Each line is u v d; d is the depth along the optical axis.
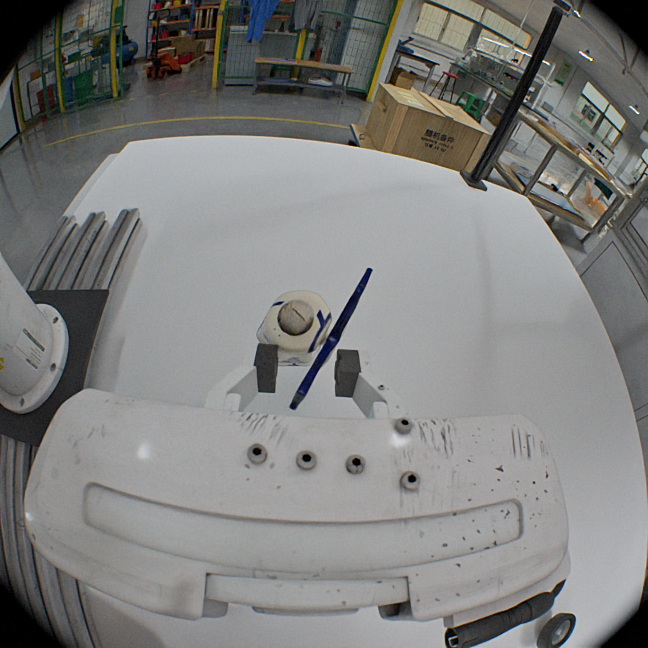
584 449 0.325
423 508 0.079
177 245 0.365
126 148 0.482
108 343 0.277
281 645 0.160
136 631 0.127
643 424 0.510
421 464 0.091
